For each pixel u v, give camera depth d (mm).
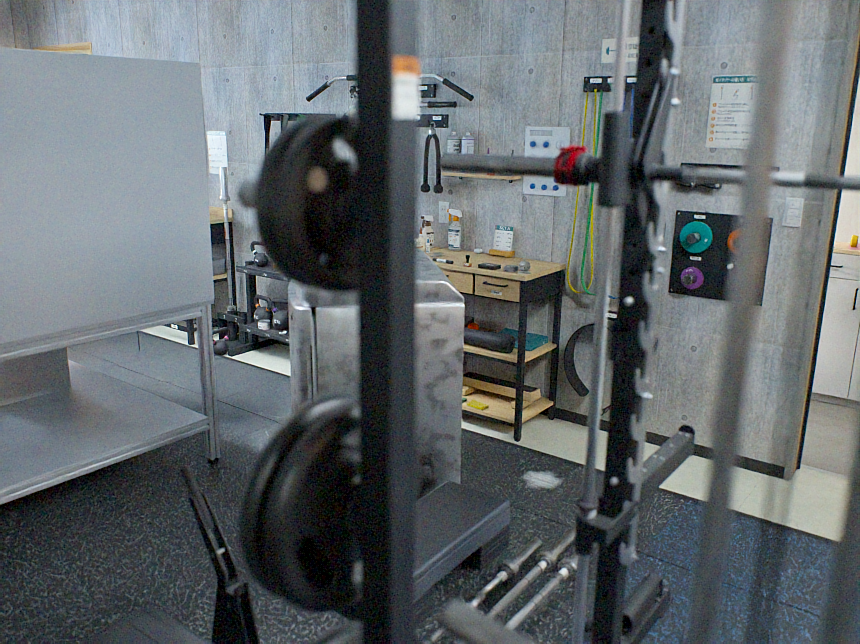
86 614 2422
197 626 2372
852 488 662
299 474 1101
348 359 2839
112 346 5226
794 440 691
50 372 3668
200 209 3181
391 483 1126
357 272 1079
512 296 3612
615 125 1603
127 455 3122
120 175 2877
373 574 1184
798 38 3032
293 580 1124
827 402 4356
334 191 1060
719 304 3429
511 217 3999
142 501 3135
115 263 2921
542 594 2476
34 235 2664
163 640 2062
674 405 3653
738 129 3231
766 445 3425
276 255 1056
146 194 2975
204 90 5301
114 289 2936
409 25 990
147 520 2988
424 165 4185
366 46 989
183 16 5282
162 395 4324
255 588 2567
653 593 2355
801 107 3074
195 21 5216
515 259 3958
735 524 3018
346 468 1186
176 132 3033
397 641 1209
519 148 3890
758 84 644
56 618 2401
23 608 2447
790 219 3169
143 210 2977
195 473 3387
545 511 3098
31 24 6511
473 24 3910
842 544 677
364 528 1176
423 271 2995
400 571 1183
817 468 3515
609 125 1608
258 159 5103
